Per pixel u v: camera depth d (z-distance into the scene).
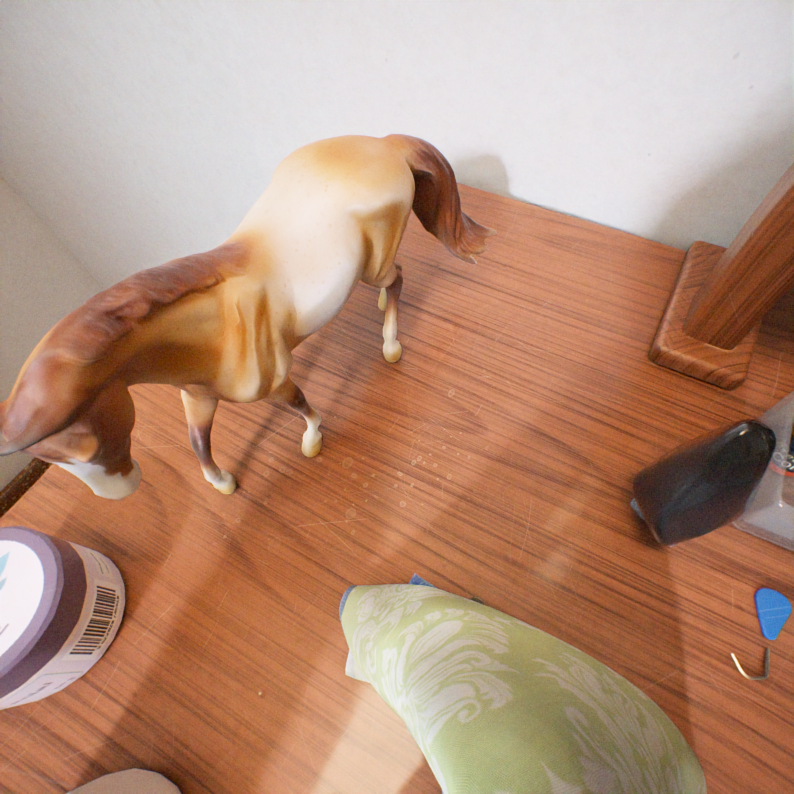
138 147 0.566
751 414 0.260
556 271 0.316
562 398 0.272
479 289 0.313
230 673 0.217
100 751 0.208
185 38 0.407
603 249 0.322
